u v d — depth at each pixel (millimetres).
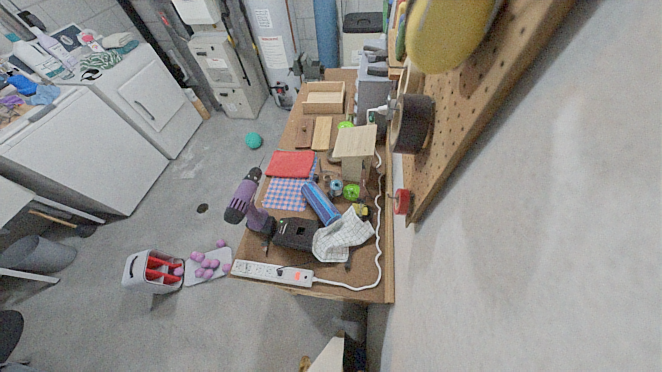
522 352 169
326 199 834
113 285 1644
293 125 1211
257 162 2254
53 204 1619
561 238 145
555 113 159
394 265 686
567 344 136
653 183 103
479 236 239
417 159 440
